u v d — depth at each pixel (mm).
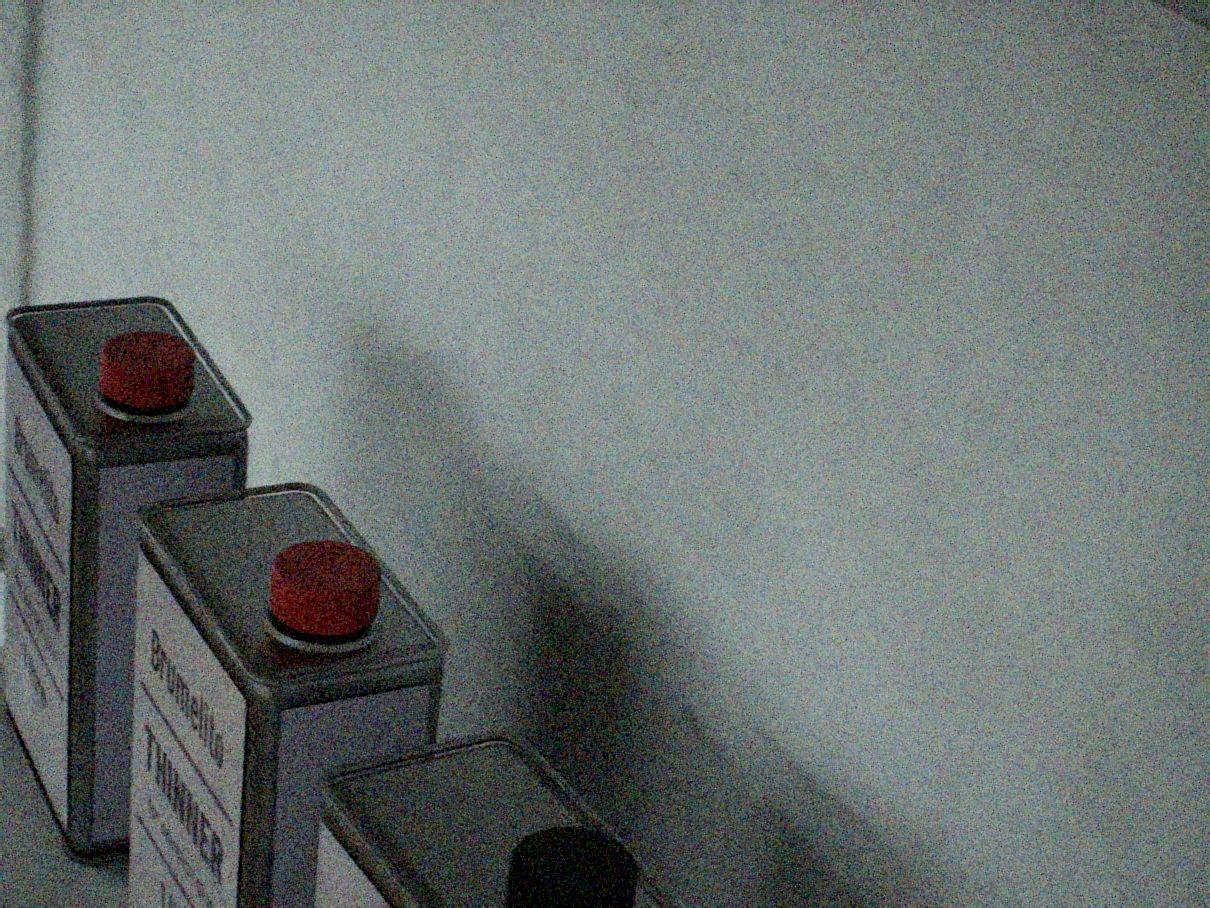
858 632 691
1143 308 570
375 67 927
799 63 681
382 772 663
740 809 760
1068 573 606
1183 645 572
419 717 727
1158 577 577
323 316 1001
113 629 845
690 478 761
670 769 795
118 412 826
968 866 658
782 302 704
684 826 792
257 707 701
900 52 639
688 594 771
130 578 839
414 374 930
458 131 872
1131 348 575
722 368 737
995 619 634
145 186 1175
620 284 784
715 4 714
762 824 749
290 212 1018
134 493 825
